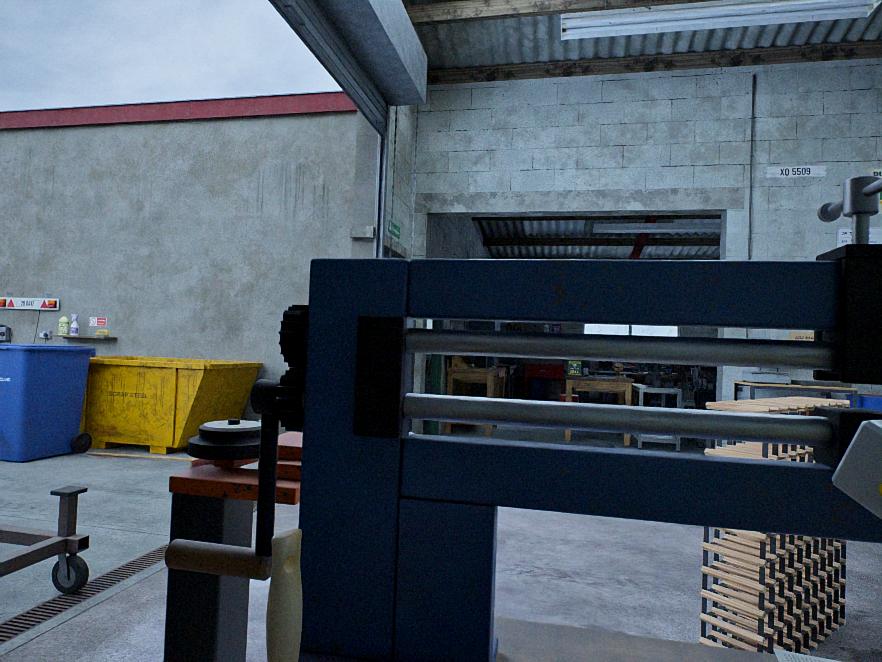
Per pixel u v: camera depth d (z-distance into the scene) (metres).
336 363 0.480
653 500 0.424
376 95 4.791
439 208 6.049
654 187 5.601
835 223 5.256
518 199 5.875
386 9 3.895
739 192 5.433
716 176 5.485
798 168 5.332
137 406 5.527
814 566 2.245
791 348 0.411
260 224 6.487
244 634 0.903
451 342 0.463
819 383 4.827
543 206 5.819
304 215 6.376
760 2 3.338
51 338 7.027
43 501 3.787
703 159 5.515
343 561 0.473
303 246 6.366
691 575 2.942
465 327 8.983
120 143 6.919
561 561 3.068
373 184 5.050
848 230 5.217
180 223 6.706
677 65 5.592
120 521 3.441
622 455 0.431
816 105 5.321
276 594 0.286
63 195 7.069
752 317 0.414
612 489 0.430
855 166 5.237
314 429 0.483
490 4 5.153
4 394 4.863
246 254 6.511
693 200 5.517
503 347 0.455
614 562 3.084
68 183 7.059
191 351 6.619
